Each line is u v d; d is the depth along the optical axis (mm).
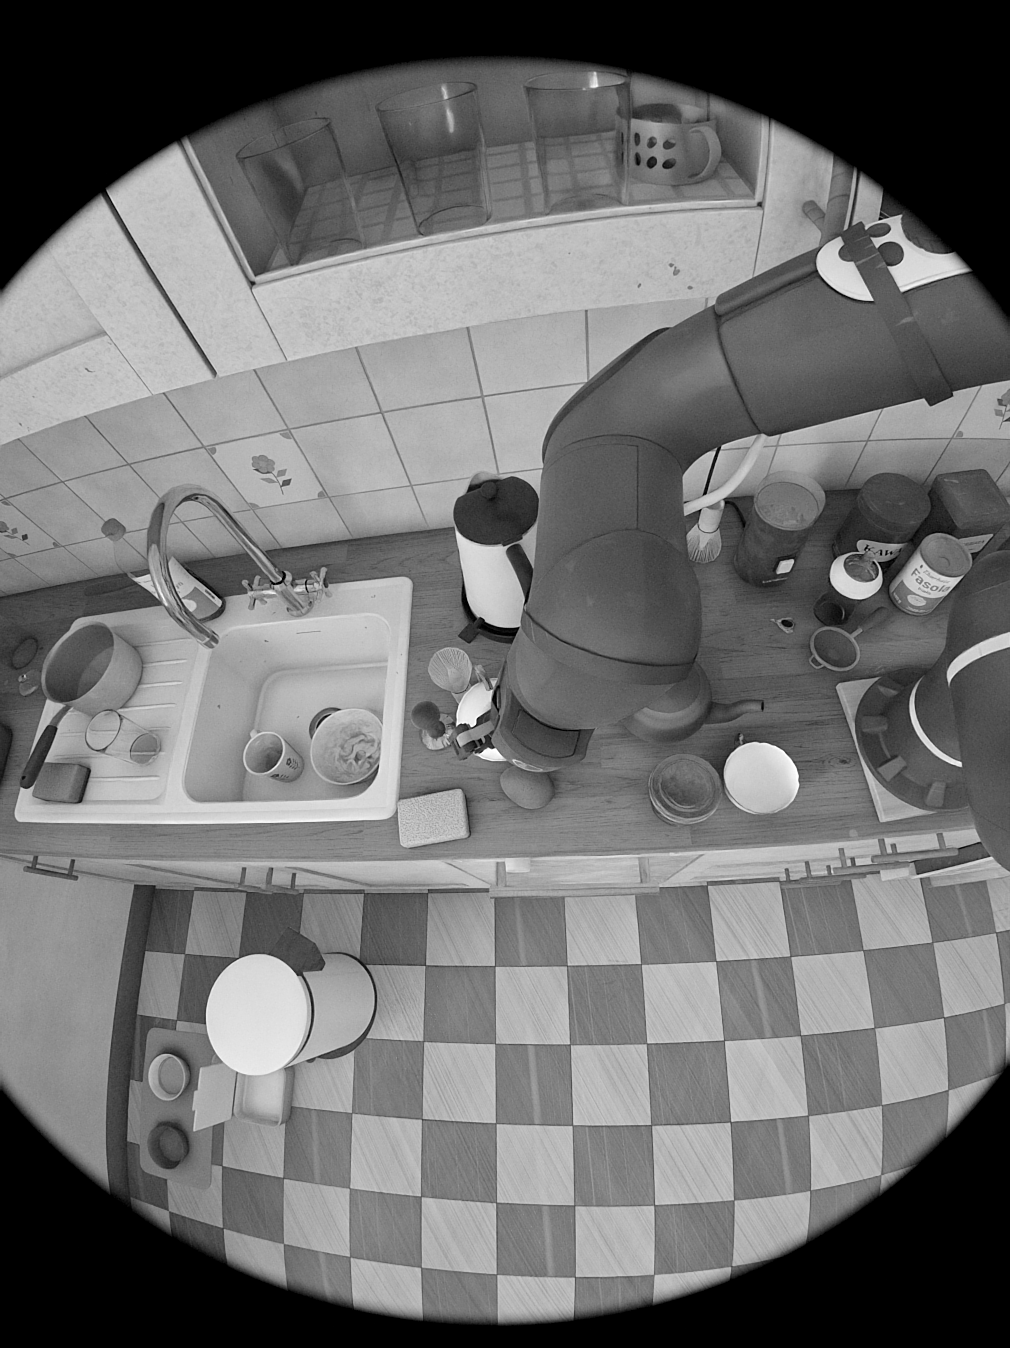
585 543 269
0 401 385
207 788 936
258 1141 1396
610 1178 1247
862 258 201
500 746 387
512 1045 1419
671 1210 1190
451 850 769
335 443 833
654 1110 1299
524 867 848
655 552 264
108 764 927
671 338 273
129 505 935
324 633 1011
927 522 796
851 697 748
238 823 837
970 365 204
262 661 1091
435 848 773
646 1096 1316
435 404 775
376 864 1005
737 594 861
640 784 764
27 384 376
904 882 1414
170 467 861
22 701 1021
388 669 905
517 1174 1283
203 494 707
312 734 1060
